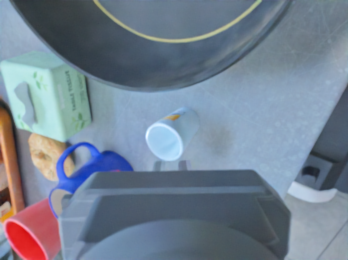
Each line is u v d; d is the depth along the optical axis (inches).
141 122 17.65
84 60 13.73
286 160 14.45
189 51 13.59
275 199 6.51
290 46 12.30
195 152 16.75
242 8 12.35
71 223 6.56
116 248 3.83
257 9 11.86
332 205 46.19
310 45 11.95
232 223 5.37
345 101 32.14
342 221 46.53
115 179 6.88
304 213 48.99
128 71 13.59
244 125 14.70
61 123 17.12
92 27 15.05
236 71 13.77
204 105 15.26
